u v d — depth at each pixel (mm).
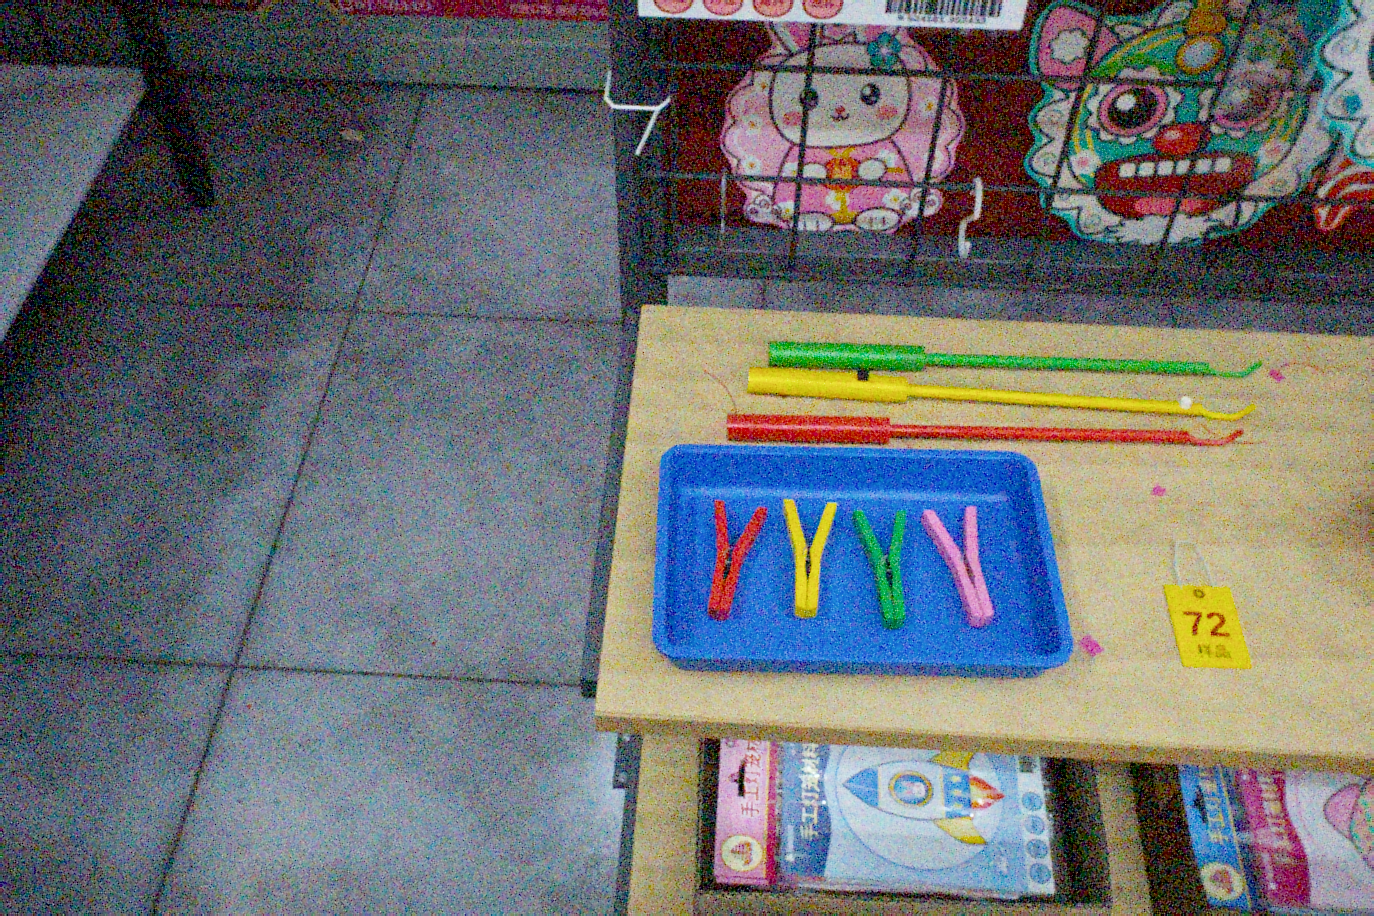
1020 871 962
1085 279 819
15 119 1790
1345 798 1002
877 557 683
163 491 1648
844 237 827
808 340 811
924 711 638
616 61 716
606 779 1388
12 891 1304
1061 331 818
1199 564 698
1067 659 625
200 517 1620
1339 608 680
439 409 1744
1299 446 755
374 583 1555
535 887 1309
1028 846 975
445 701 1450
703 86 759
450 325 1853
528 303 1884
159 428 1719
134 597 1540
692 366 795
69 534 1601
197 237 1978
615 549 703
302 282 1912
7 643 1497
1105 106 749
